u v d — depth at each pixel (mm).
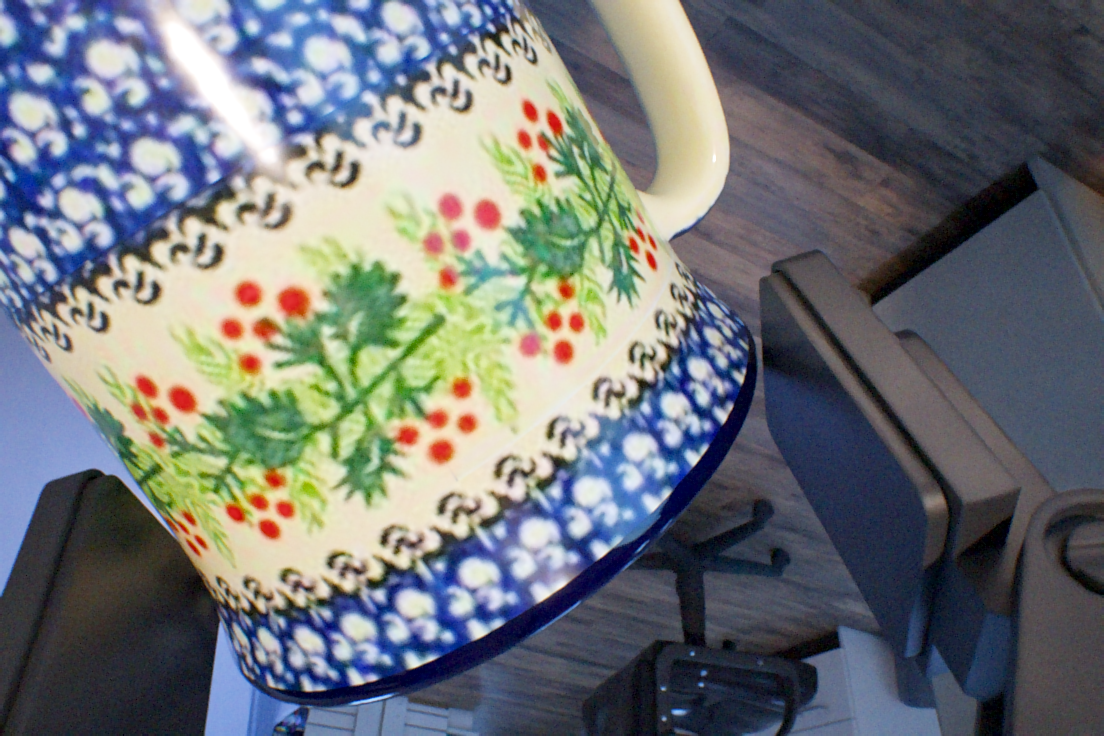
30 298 81
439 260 78
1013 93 1233
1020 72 1205
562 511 84
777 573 2563
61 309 79
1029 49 1175
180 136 70
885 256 1528
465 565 83
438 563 83
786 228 1485
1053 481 1089
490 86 82
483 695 4322
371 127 74
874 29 1165
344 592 86
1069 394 1109
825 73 1227
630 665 2086
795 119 1296
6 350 487
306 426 79
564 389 85
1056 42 1165
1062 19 1138
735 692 2088
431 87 77
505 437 82
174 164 71
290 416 79
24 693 76
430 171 77
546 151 86
